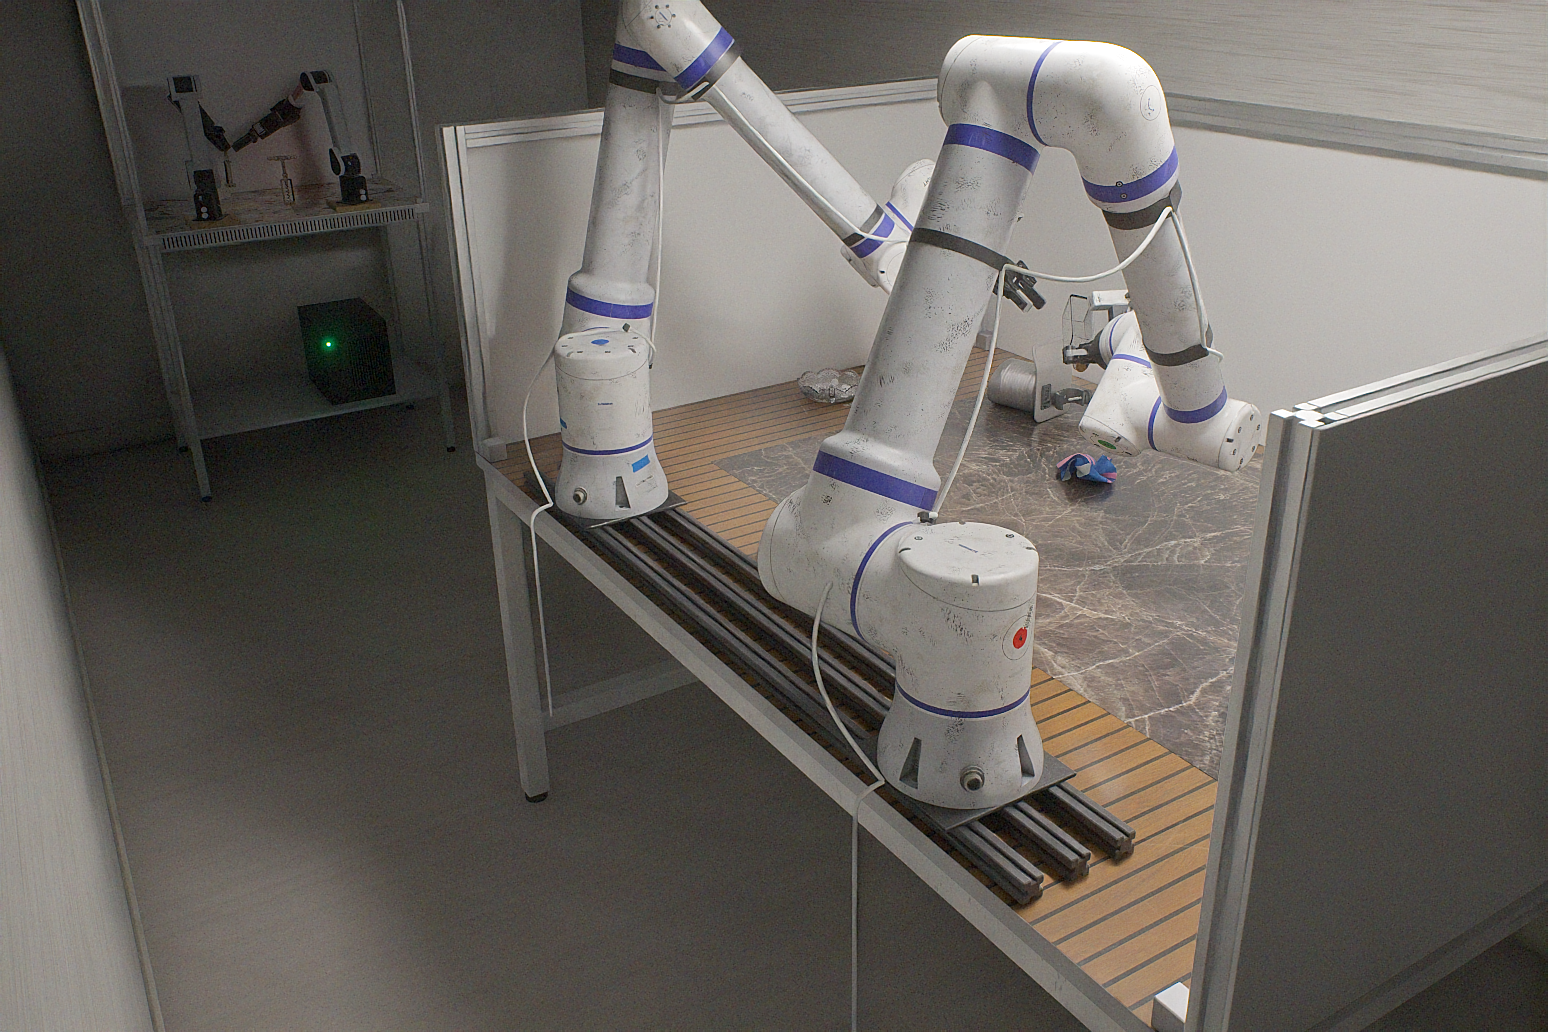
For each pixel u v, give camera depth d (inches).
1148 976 53.17
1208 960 47.24
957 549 59.75
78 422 196.50
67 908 45.18
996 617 57.88
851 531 62.97
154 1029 90.43
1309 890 46.85
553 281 105.21
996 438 106.63
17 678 49.27
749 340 116.83
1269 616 41.07
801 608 65.81
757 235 113.62
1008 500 95.55
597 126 101.11
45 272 187.63
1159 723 69.36
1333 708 43.49
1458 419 41.50
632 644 144.15
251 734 129.85
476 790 120.77
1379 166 90.35
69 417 195.66
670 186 107.76
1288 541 39.78
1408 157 88.45
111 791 116.03
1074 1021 94.49
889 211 95.12
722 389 117.08
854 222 89.15
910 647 60.01
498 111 211.24
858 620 62.10
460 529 172.01
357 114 195.95
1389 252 91.20
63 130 182.77
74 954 43.30
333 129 175.99
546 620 149.44
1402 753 47.01
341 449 198.68
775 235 114.56
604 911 105.83
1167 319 68.15
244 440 202.93
